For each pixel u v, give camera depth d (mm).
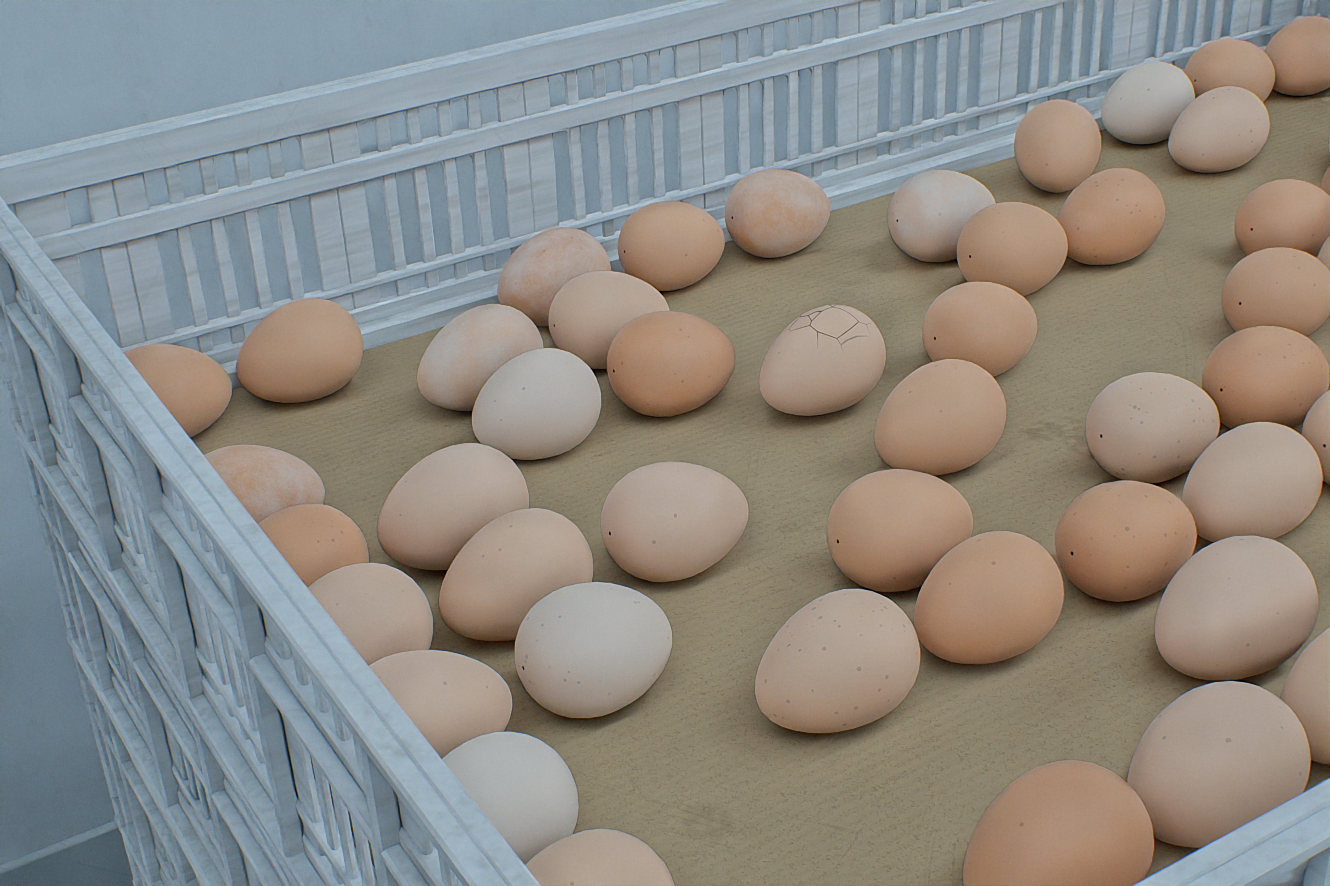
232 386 810
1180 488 702
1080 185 868
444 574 673
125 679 771
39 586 989
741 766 574
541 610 583
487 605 613
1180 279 859
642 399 746
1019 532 681
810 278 878
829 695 563
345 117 792
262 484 665
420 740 406
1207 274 863
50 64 874
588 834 490
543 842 514
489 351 755
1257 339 714
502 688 572
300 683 480
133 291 777
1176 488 702
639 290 792
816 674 563
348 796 447
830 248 906
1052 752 573
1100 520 619
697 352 745
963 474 718
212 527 486
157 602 641
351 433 767
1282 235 839
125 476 585
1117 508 619
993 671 610
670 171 1095
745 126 912
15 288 700
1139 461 684
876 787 562
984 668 611
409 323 845
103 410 615
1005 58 986
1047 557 604
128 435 551
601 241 893
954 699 598
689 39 870
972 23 960
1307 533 672
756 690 576
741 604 649
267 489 666
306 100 779
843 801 558
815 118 934
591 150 1059
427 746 404
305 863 533
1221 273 863
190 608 587
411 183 1005
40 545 979
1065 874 484
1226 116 943
